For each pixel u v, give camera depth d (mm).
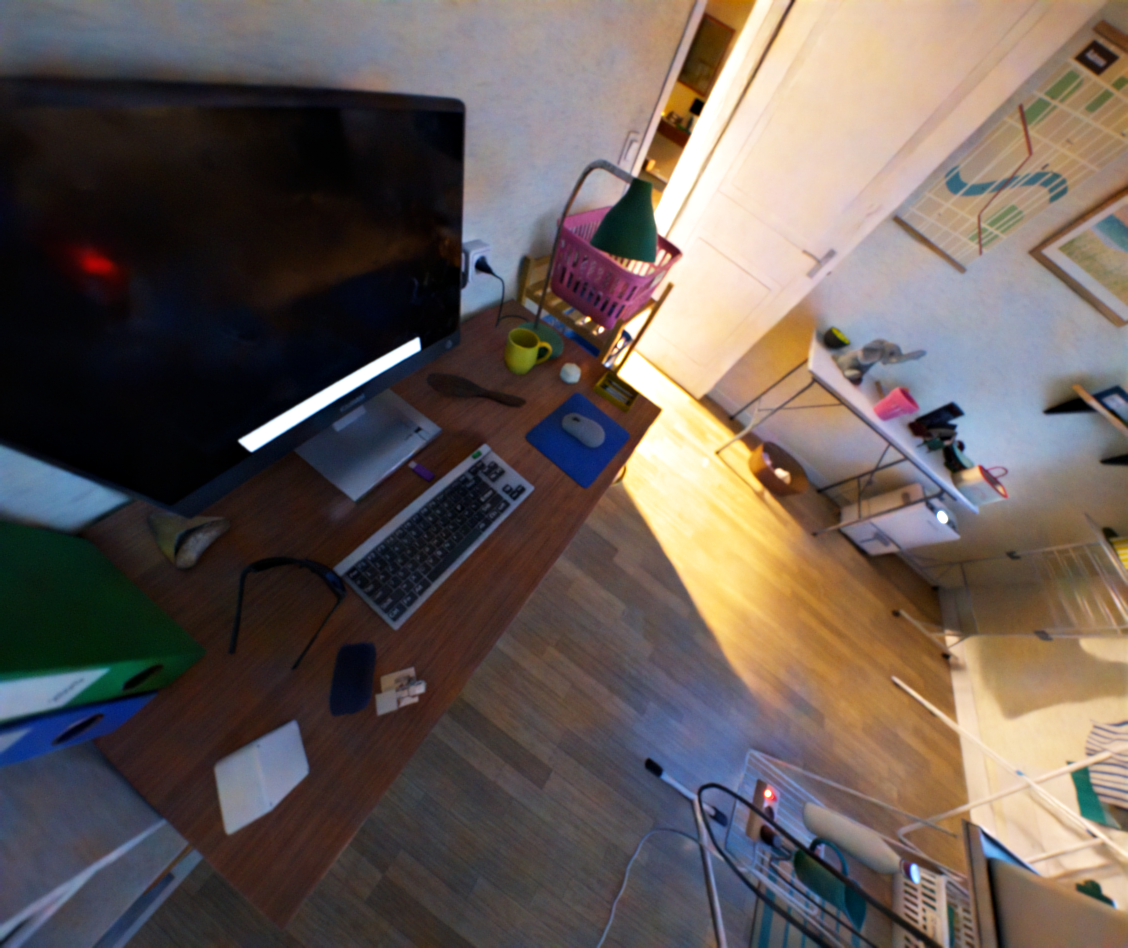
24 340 168
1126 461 1160
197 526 398
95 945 442
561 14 431
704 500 1762
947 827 1295
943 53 808
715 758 1145
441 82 379
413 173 309
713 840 699
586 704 1106
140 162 165
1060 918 326
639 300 874
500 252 721
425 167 315
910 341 1399
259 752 278
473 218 586
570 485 640
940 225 1109
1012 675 1556
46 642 219
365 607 435
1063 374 1155
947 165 1007
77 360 193
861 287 1382
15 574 246
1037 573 1679
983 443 1470
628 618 1308
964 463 1330
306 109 210
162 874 501
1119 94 742
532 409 702
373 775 354
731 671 1336
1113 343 1026
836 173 1108
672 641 1319
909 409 1205
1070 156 849
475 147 483
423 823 825
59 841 226
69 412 204
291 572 424
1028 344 1166
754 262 1468
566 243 731
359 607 432
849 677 1520
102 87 140
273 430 370
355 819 330
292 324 310
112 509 391
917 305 1303
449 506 529
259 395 327
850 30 877
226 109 179
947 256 1147
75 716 247
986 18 734
